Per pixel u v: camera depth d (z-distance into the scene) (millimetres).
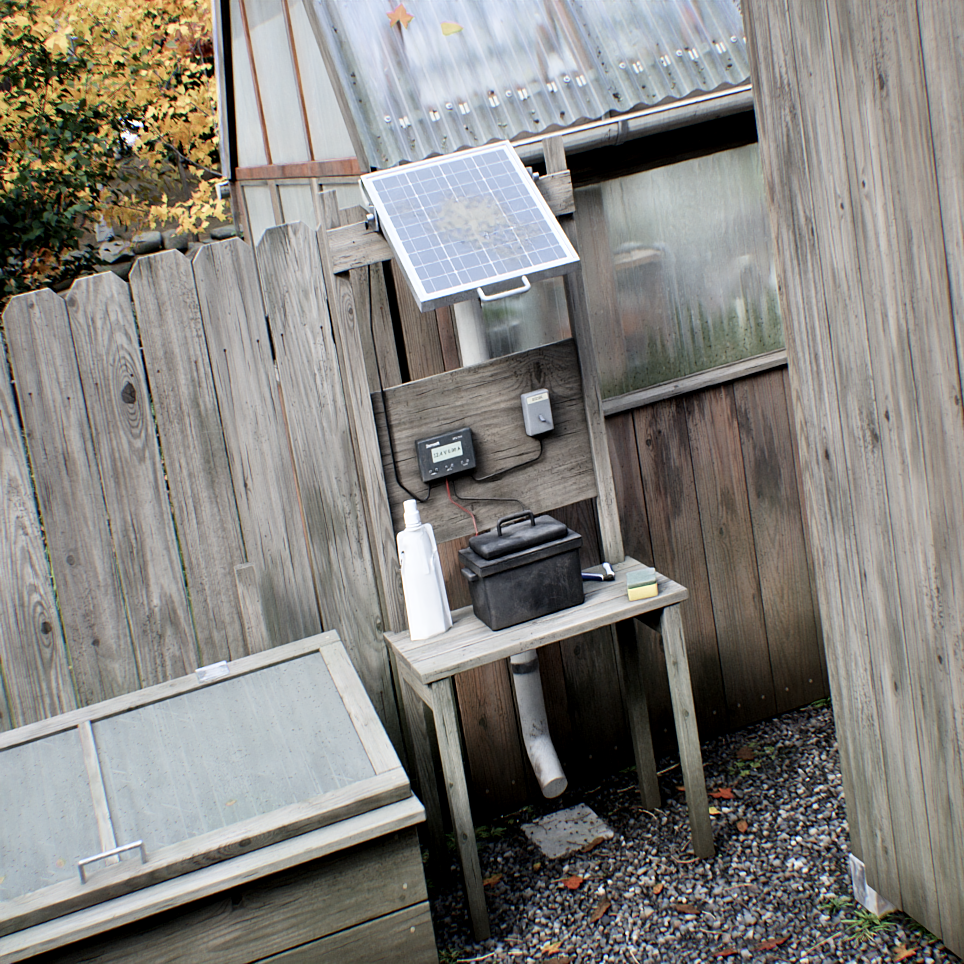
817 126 3045
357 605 4213
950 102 2623
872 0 2782
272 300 4074
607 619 3763
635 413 4371
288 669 3951
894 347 2935
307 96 4822
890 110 2795
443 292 3592
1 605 3969
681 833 4068
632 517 4400
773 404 4481
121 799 3600
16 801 3643
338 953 3512
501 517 4034
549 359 4027
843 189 2999
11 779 3716
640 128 4188
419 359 4213
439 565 3900
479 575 3791
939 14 2605
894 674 3171
